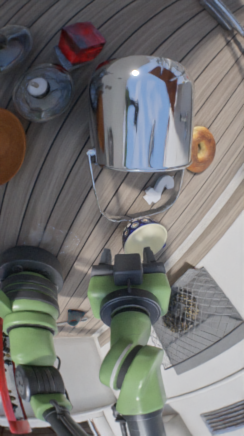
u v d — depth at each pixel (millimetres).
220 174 427
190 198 440
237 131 354
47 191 288
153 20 137
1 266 285
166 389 424
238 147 389
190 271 472
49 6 66
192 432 254
